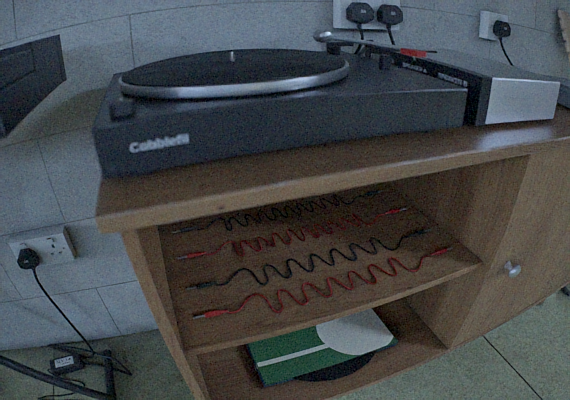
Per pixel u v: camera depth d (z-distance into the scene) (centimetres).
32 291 80.6
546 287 85.4
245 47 69.6
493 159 43.4
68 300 86.1
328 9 70.3
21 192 67.4
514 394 75.4
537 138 46.4
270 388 71.9
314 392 70.7
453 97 42.1
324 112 37.5
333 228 75.3
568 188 60.6
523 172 51.5
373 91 38.3
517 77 46.6
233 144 36.0
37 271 78.4
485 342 93.3
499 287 69.7
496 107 47.0
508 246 61.3
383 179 38.4
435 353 77.8
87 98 63.6
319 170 36.6
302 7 68.4
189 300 57.9
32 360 85.5
